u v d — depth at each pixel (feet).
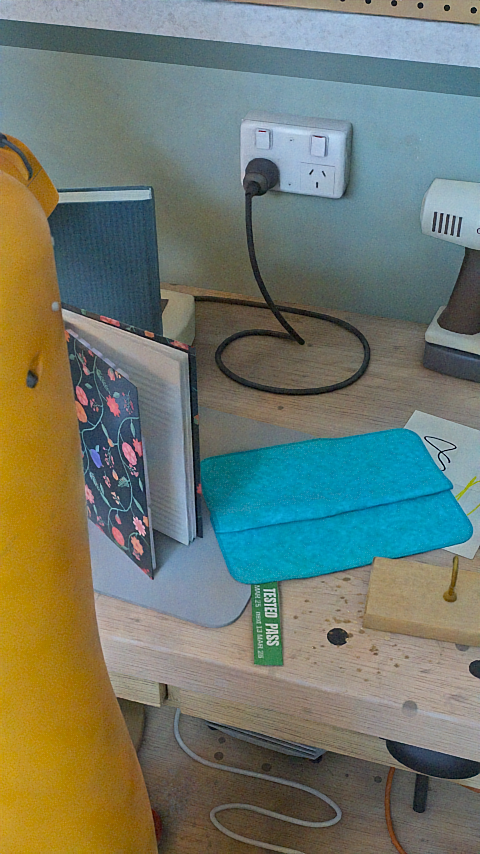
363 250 4.016
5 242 1.287
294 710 2.914
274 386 3.822
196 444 2.978
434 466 3.466
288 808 4.878
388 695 2.795
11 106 4.072
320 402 3.749
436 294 4.043
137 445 2.767
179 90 3.826
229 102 3.798
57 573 1.516
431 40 3.457
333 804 4.868
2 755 1.613
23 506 1.418
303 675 2.846
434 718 2.755
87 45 3.820
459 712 2.753
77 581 1.572
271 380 3.849
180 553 3.172
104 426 2.884
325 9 3.419
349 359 3.945
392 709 2.783
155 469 3.058
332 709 2.860
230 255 4.206
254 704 2.951
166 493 3.092
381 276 4.064
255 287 4.267
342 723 2.887
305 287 4.197
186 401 2.846
